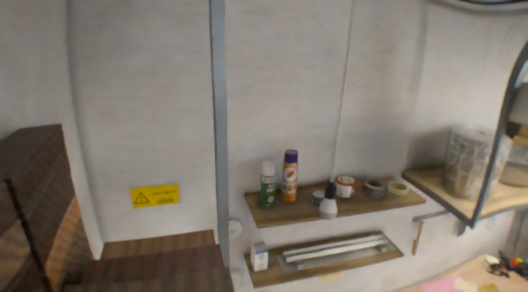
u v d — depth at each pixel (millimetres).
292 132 1357
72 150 1034
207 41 1121
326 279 1785
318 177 1490
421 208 1778
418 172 1597
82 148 1144
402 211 1740
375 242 1597
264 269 1450
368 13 1240
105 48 1037
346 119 1406
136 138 1186
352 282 1863
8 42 587
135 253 663
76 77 1044
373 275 1894
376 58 1328
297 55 1230
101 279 510
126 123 1155
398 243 1841
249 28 1142
